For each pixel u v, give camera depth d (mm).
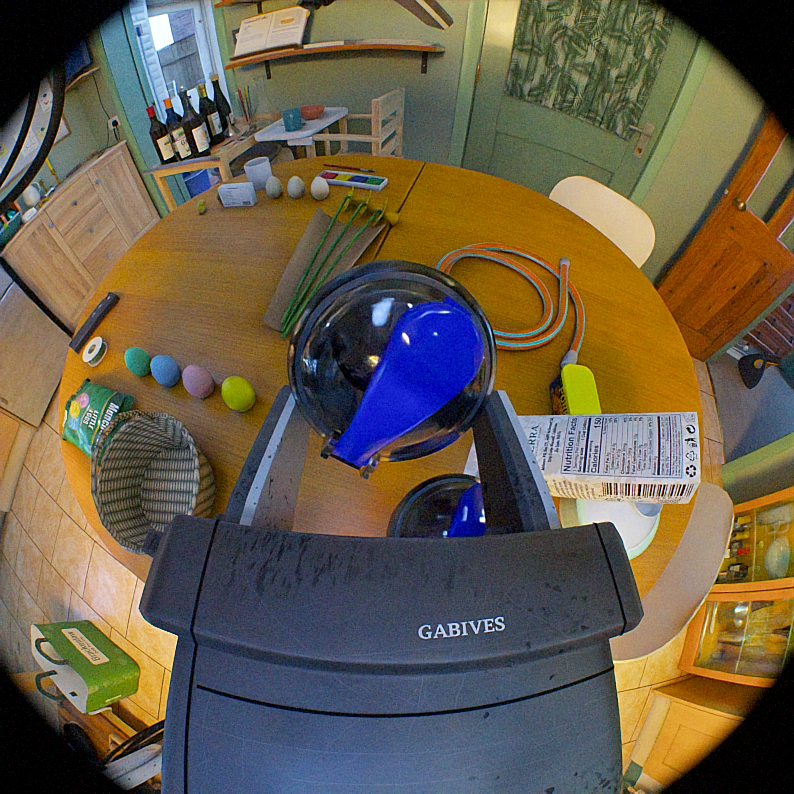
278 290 469
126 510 293
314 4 57
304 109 927
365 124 1112
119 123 980
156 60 906
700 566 288
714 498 355
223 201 627
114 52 504
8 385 793
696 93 403
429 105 969
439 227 592
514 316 488
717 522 316
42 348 1002
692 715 354
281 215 610
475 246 544
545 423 298
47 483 951
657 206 975
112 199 1273
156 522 320
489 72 759
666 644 224
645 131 700
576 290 509
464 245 567
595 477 236
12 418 869
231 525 50
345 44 632
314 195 618
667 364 466
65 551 824
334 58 802
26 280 857
